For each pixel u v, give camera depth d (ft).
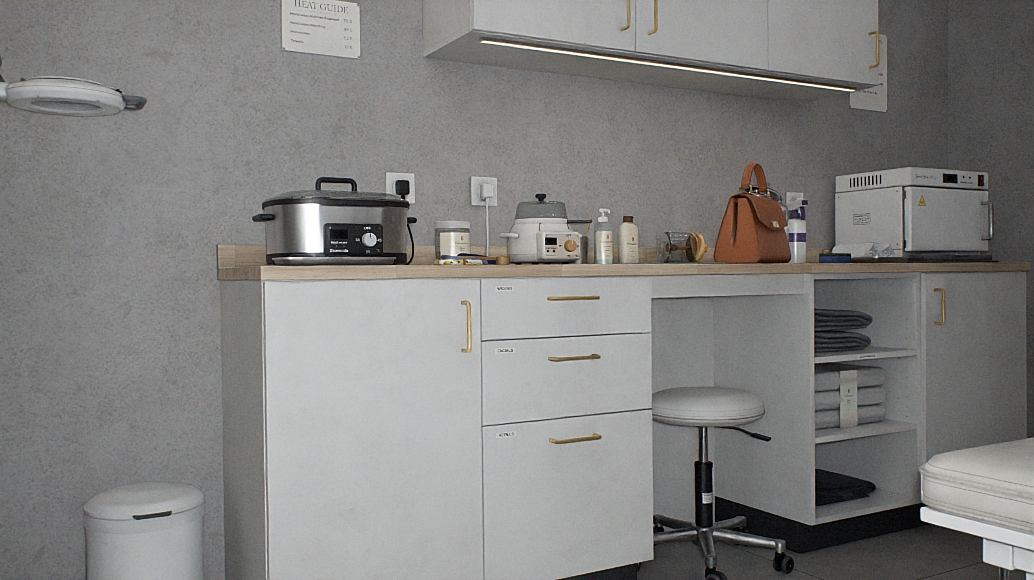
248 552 6.581
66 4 6.787
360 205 6.771
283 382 6.099
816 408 9.075
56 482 6.776
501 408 6.931
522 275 6.984
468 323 6.656
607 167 9.246
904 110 11.522
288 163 7.624
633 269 7.511
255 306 6.253
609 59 8.380
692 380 9.733
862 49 9.581
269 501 6.058
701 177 9.865
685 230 9.759
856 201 10.443
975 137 11.620
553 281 7.155
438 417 6.669
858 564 8.528
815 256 10.657
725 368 9.717
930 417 9.465
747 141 10.195
